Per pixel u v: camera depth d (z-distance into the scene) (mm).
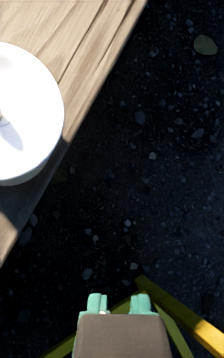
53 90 238
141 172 1182
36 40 358
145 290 1028
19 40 356
